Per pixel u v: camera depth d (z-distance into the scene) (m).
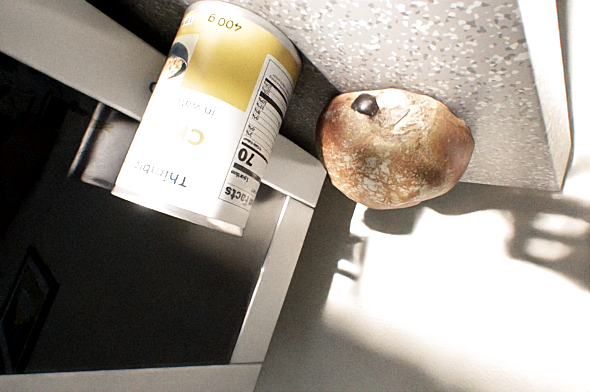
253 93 0.173
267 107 0.180
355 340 0.359
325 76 0.209
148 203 0.158
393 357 0.329
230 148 0.169
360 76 0.196
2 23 0.164
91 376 0.220
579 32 0.311
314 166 0.340
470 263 0.311
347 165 0.205
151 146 0.164
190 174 0.161
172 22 0.207
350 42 0.169
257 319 0.318
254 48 0.171
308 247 0.439
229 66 0.167
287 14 0.164
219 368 0.295
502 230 0.302
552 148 0.208
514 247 0.292
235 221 0.179
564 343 0.253
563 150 0.240
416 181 0.193
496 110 0.183
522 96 0.165
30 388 0.197
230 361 0.304
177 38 0.180
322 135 0.216
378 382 0.331
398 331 0.333
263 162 0.191
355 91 0.214
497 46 0.139
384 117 0.195
